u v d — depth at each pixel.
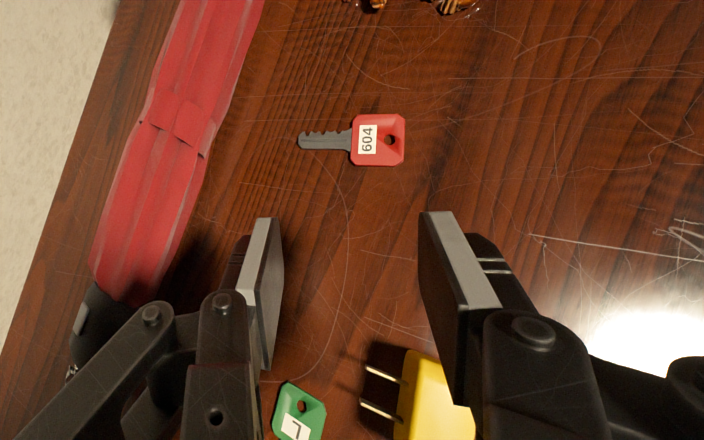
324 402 0.172
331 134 0.190
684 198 0.127
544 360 0.053
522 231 0.147
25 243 0.313
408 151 0.172
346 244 0.179
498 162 0.154
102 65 0.293
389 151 0.174
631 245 0.131
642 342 0.126
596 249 0.135
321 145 0.191
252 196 0.208
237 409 0.055
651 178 0.131
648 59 0.137
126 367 0.076
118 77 0.281
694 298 0.122
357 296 0.173
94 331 0.195
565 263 0.139
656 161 0.131
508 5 0.162
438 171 0.165
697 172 0.126
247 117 0.219
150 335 0.083
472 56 0.166
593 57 0.145
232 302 0.084
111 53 0.290
